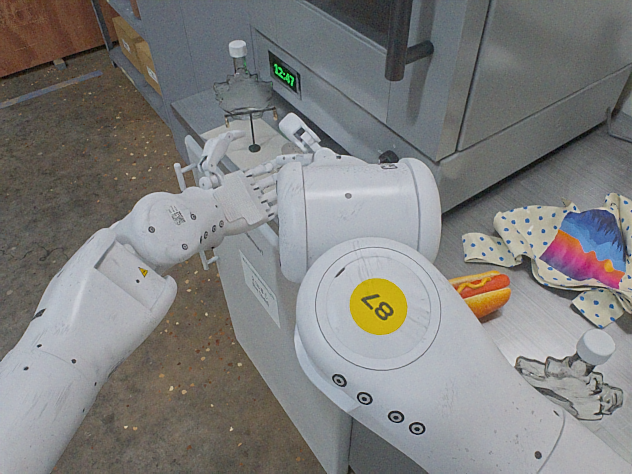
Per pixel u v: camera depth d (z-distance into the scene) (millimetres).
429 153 655
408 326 253
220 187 623
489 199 795
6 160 2343
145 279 482
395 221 293
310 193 293
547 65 660
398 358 246
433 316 255
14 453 332
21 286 1840
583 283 659
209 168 612
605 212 679
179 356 1634
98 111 2594
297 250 290
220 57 1344
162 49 1778
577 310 652
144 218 491
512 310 655
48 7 2709
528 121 727
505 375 257
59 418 368
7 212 2106
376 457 1018
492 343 266
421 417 244
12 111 2620
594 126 918
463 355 251
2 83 2816
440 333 253
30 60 2823
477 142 686
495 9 526
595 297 652
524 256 715
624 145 879
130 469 1398
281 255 300
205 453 1424
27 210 2111
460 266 706
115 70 2871
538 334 630
